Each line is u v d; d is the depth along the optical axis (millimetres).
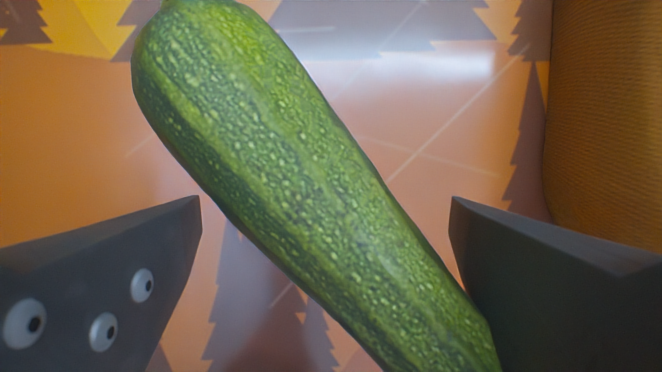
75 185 262
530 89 270
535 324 74
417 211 273
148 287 82
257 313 273
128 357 79
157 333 89
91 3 254
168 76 93
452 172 272
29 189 261
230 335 273
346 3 261
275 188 89
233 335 273
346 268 88
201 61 91
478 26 266
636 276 53
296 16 260
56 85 257
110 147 261
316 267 89
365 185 93
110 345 74
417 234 96
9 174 260
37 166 260
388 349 88
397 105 267
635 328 53
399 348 87
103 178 262
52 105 258
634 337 54
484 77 268
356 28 262
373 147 268
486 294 90
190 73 91
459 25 265
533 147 273
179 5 97
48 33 255
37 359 58
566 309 66
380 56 264
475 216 94
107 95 259
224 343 273
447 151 271
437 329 86
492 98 269
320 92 103
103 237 72
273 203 89
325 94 265
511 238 80
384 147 269
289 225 89
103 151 261
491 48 267
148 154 263
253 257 270
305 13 260
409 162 270
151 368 272
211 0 100
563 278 66
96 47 257
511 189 274
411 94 267
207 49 92
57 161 260
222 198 96
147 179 264
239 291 271
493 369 85
